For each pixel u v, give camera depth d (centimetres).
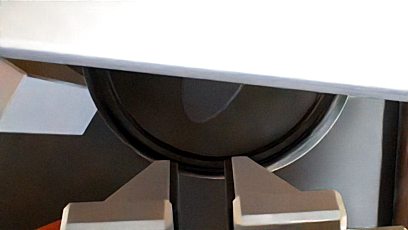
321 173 47.6
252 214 21.9
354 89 13.0
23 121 39.3
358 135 47.4
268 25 13.0
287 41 13.0
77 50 13.4
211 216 48.3
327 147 47.6
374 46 12.8
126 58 13.3
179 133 31.5
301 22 13.0
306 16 12.9
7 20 13.5
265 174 24.6
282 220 21.8
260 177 24.4
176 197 24.0
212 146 31.3
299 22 13.0
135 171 48.9
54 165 49.5
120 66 14.1
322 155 47.6
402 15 12.8
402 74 12.7
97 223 21.9
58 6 13.4
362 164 47.3
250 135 31.1
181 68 13.3
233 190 24.2
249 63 13.0
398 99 14.1
